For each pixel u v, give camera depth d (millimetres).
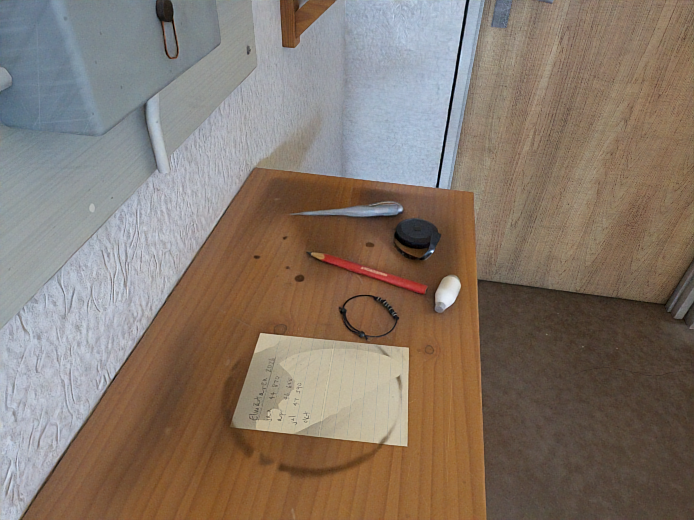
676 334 1763
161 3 292
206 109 517
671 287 1817
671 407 1525
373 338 490
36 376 351
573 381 1590
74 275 377
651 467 1371
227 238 609
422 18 1293
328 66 1191
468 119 1551
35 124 262
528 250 1822
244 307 518
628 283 1838
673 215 1637
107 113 262
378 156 1566
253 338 486
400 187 715
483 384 1570
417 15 1291
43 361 356
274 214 652
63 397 383
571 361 1653
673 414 1505
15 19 227
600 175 1593
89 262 392
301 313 514
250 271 563
